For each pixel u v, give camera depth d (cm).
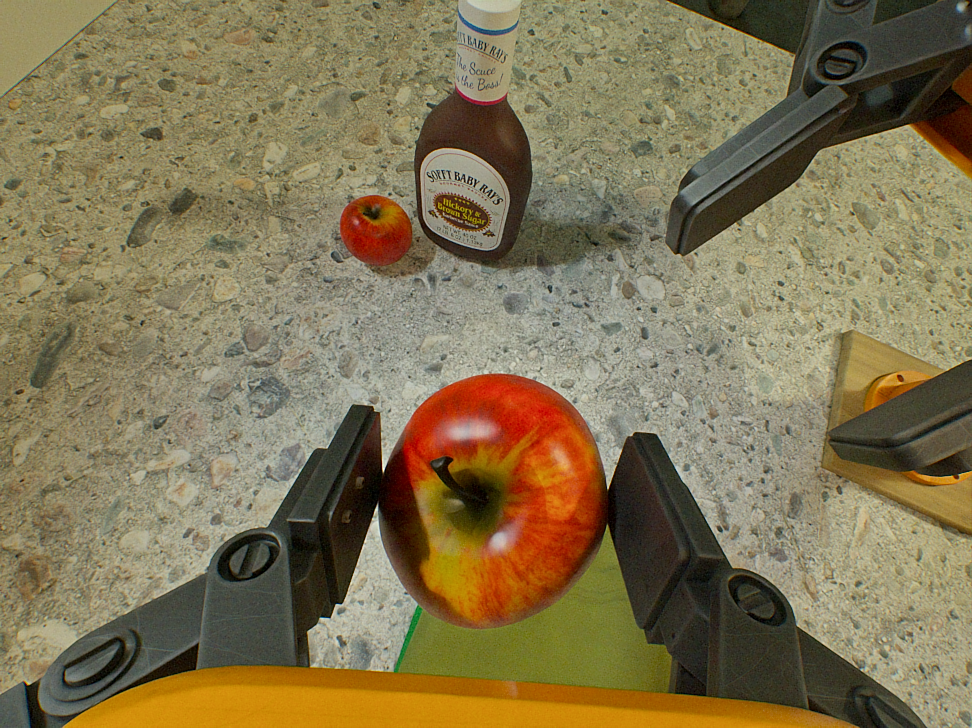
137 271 42.0
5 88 46.4
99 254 42.1
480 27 25.1
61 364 38.6
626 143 54.0
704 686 7.8
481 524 10.1
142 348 39.8
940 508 41.9
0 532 34.1
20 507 34.8
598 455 11.4
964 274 53.2
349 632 34.5
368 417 10.3
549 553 9.5
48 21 47.3
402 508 10.2
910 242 53.9
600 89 56.5
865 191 55.8
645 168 53.1
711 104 57.8
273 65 51.9
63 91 47.5
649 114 56.0
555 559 9.5
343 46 54.0
